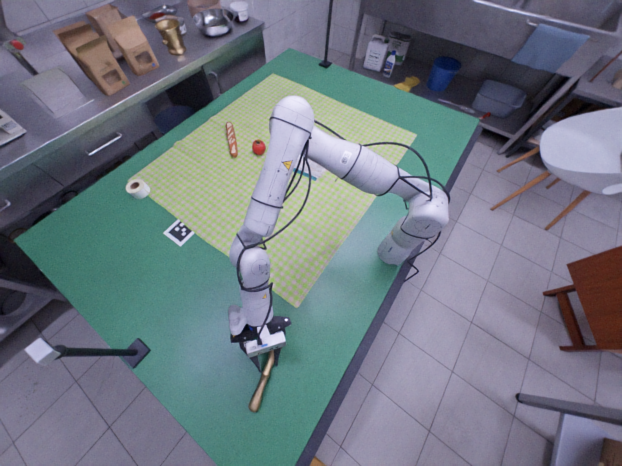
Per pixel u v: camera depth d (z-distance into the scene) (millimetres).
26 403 1258
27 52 1150
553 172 1436
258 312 558
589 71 1655
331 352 717
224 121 1218
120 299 791
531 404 1197
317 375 689
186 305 782
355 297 795
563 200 1887
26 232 911
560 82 1975
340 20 2710
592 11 1622
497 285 1562
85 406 1252
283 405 655
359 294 800
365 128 1194
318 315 768
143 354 704
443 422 1222
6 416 1231
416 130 1188
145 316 766
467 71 2336
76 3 1202
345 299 792
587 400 1266
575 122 1584
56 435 1195
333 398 665
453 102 2162
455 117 1236
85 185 1691
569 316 1371
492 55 2148
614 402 1263
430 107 1275
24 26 1114
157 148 1127
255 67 1561
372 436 1195
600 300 1086
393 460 1152
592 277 1132
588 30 1366
